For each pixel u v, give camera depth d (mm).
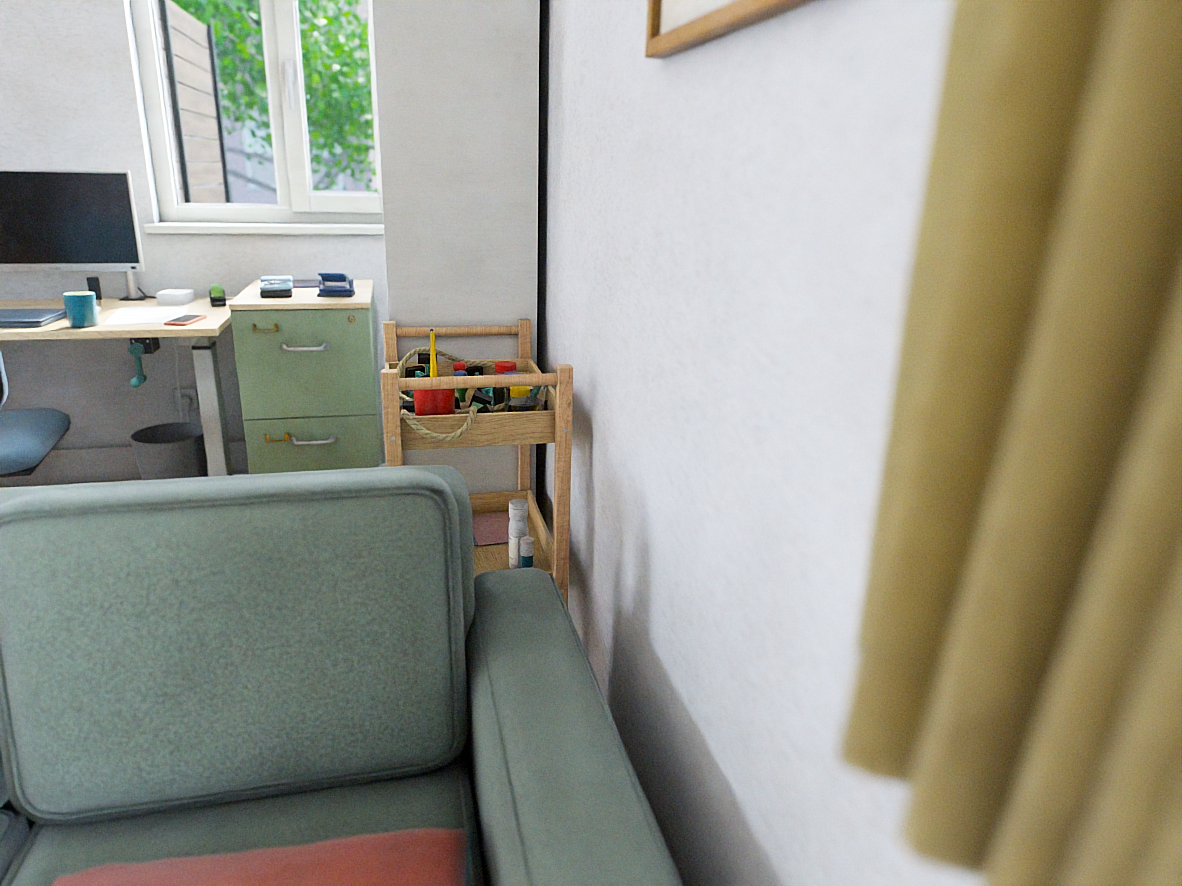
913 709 318
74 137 2644
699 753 913
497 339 1701
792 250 640
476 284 1652
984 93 247
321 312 2452
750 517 745
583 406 1407
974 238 256
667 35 833
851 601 581
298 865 744
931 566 295
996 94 243
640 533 1101
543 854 719
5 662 875
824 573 617
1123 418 223
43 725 875
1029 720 261
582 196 1334
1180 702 191
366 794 994
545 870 703
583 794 785
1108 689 215
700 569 880
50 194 2515
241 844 918
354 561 927
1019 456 239
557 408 1313
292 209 2924
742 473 758
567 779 804
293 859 753
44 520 867
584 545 1456
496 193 1601
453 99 1525
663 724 1042
